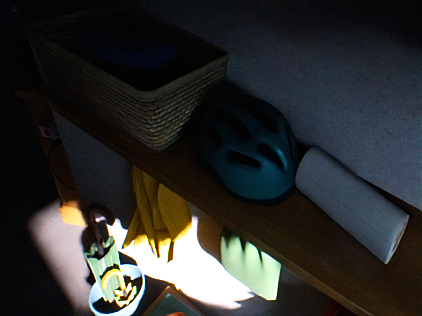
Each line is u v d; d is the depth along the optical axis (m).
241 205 0.605
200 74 0.676
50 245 1.940
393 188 0.717
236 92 0.815
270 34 0.700
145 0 0.829
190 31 0.802
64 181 1.916
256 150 0.574
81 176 1.453
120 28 0.730
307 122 0.751
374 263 0.575
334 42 0.641
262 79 0.760
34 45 0.652
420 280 0.569
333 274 0.540
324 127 0.735
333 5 0.611
